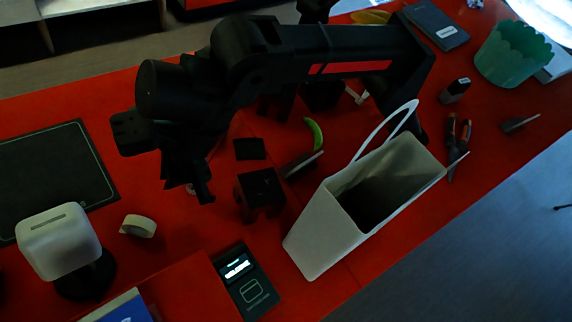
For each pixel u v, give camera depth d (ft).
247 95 1.282
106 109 2.525
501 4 4.753
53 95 2.484
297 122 2.876
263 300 2.039
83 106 2.494
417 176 2.025
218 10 7.779
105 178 2.255
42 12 5.521
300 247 2.107
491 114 3.509
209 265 1.541
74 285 1.868
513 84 3.743
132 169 2.340
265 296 2.049
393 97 1.669
